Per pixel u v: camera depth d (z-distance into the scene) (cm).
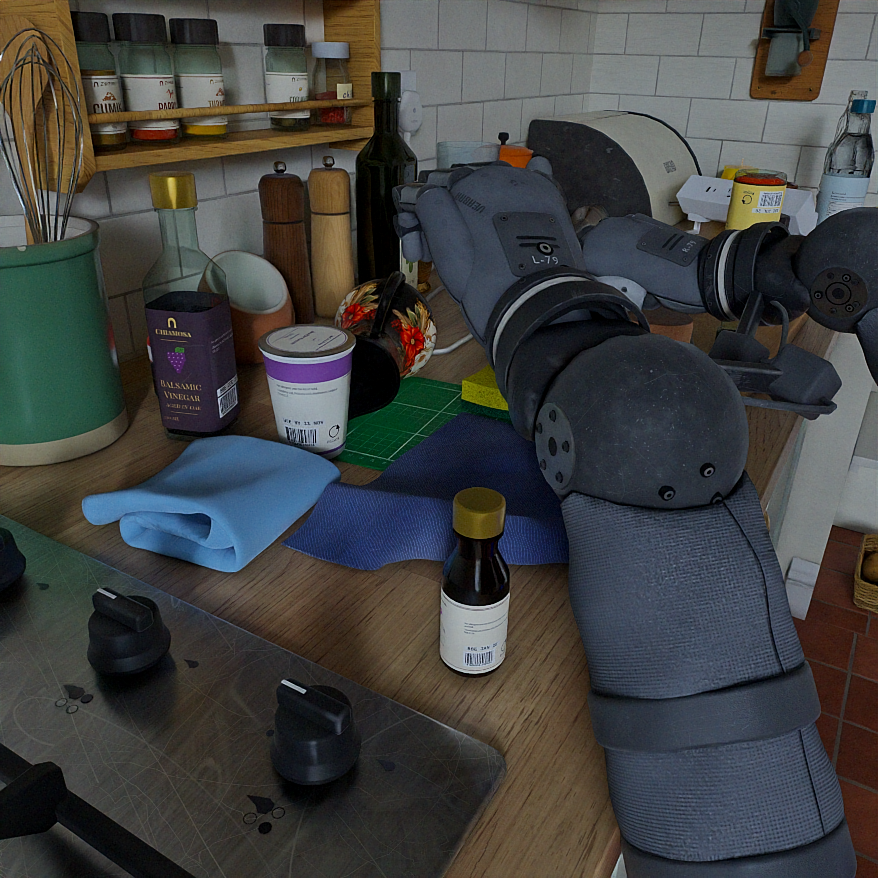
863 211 44.5
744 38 148.7
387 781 33.6
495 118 134.0
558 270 32.4
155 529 48.6
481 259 34.9
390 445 62.8
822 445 170.4
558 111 155.4
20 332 54.4
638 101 162.5
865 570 198.5
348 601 45.4
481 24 122.8
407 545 47.9
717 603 23.4
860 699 163.4
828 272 44.0
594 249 54.0
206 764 34.2
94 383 59.3
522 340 30.3
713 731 22.8
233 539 46.1
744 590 23.7
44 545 48.7
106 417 61.2
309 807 32.3
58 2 57.6
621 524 24.8
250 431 65.1
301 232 84.7
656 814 23.6
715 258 49.5
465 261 35.2
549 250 35.1
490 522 36.1
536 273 32.5
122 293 77.4
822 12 139.7
